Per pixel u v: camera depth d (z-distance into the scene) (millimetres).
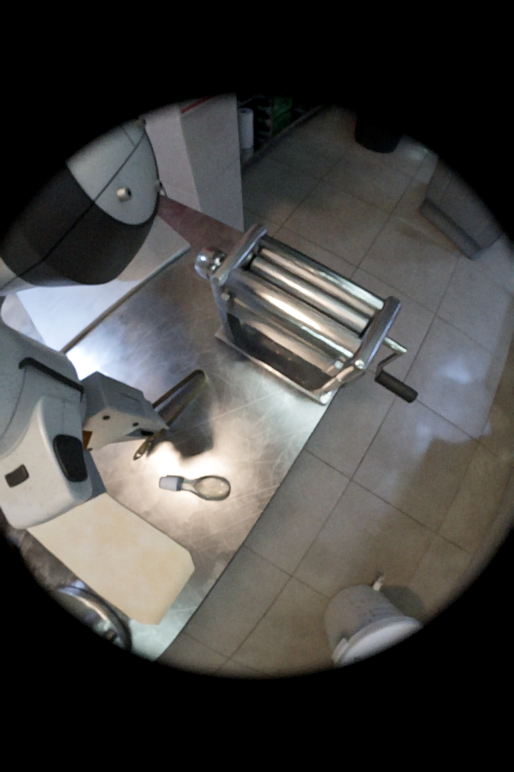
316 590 1071
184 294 418
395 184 1577
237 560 1102
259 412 376
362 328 281
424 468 1182
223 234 444
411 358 1302
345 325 289
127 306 414
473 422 1227
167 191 897
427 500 1149
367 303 266
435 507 1141
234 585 1078
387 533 1120
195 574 328
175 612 316
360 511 1145
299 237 1465
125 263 120
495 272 1431
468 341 1324
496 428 1218
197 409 377
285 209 1513
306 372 375
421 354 1307
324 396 367
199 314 410
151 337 402
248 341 385
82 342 401
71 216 77
